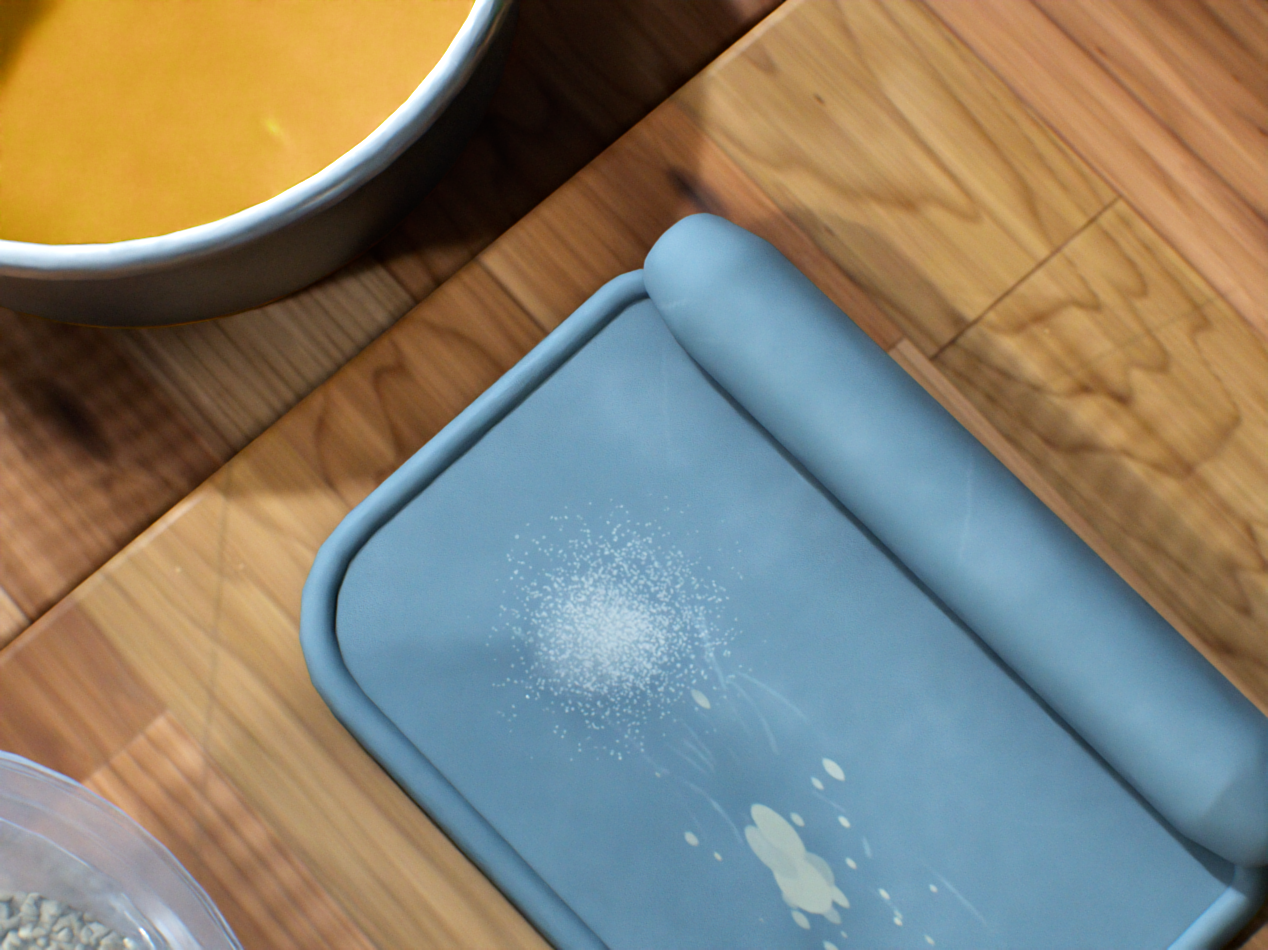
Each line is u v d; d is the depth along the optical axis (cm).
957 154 54.8
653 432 53.0
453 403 53.9
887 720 51.3
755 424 52.9
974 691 51.4
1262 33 55.1
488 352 54.1
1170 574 52.4
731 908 50.5
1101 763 50.9
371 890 51.5
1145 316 53.7
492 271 54.6
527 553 52.5
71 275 52.0
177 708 52.6
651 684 51.7
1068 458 53.0
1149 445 53.0
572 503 52.7
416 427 53.8
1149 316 53.7
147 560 53.3
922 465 50.7
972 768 51.0
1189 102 54.8
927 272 54.1
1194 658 50.0
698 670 51.7
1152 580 52.3
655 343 53.4
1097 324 53.7
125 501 55.8
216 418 56.1
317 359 56.4
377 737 51.6
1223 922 49.9
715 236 52.3
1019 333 53.7
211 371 56.4
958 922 50.3
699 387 53.2
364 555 52.6
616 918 50.6
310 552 53.2
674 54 57.8
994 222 54.3
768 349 51.5
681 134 55.1
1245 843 49.2
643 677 51.7
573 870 50.9
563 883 50.8
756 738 51.3
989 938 50.2
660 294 52.6
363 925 51.3
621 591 52.2
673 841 50.9
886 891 50.5
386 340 54.3
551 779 51.3
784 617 51.9
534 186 57.1
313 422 53.9
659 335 53.5
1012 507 50.6
